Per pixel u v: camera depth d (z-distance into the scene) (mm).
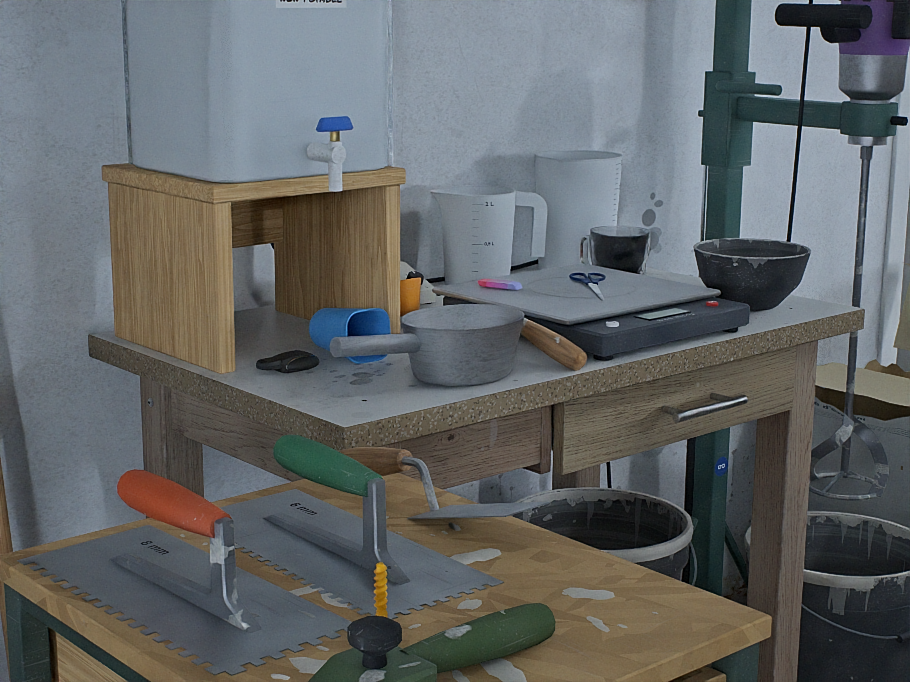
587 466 1855
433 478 1713
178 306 1803
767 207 2873
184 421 1917
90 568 1170
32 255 1902
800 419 2146
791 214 2407
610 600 1118
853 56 2328
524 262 2474
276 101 1732
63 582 1145
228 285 1739
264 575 1161
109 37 1918
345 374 1758
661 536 2320
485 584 1145
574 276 2110
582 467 1849
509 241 2231
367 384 1714
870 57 2313
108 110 1935
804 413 2150
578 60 2473
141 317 1875
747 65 2567
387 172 1856
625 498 2357
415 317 1759
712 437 2696
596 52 2497
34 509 1968
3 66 1833
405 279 2142
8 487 1938
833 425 2873
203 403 1874
